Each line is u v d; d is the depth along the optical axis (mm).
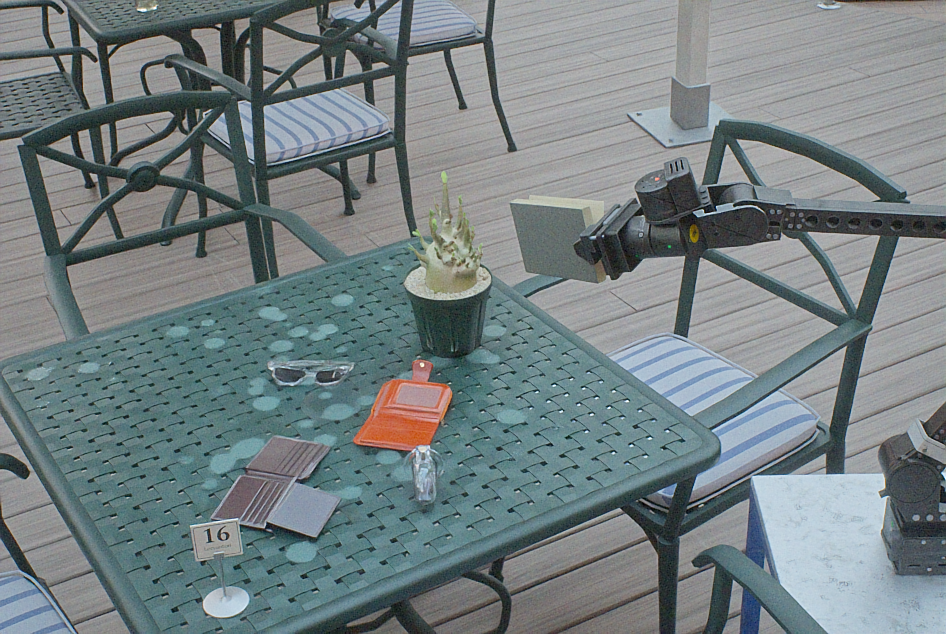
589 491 2020
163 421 2223
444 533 1950
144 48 6130
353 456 2120
